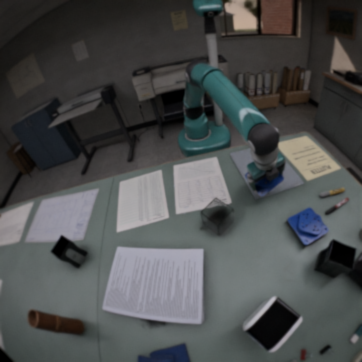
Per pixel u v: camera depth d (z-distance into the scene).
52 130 2.182
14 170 2.462
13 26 0.908
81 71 2.107
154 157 2.377
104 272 0.493
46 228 0.634
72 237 0.595
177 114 2.269
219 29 2.172
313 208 0.572
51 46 1.667
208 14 0.639
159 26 1.986
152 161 2.319
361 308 0.303
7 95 1.793
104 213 0.671
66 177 2.346
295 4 2.024
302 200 0.604
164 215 0.635
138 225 0.615
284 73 2.736
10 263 0.488
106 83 2.359
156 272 0.459
